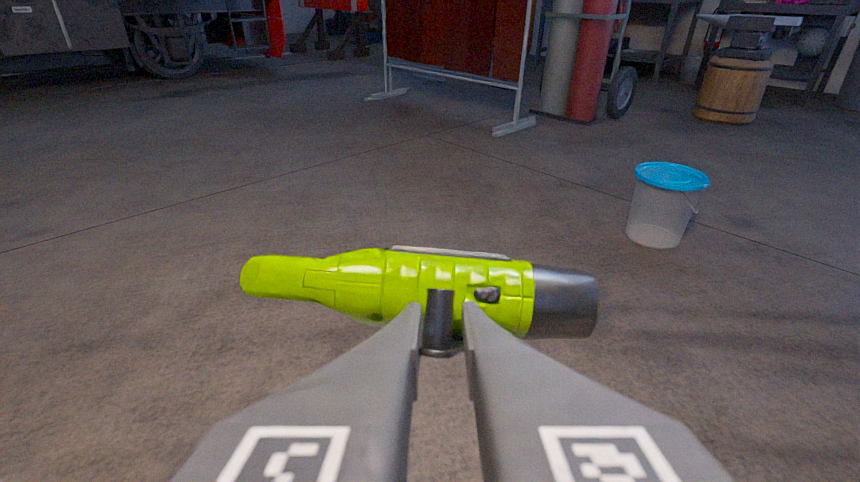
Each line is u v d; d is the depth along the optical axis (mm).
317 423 82
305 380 99
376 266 160
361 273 159
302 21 9329
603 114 3563
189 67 4989
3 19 3546
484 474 88
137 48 4586
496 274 160
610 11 3108
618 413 83
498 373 100
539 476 68
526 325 159
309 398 91
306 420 83
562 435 77
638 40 5686
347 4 6031
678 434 77
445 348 128
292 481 68
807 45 4137
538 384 94
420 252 169
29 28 3666
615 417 81
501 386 94
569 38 3360
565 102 3629
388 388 94
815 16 4440
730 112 3444
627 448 73
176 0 4538
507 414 84
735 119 3460
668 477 67
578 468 69
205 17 5921
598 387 93
